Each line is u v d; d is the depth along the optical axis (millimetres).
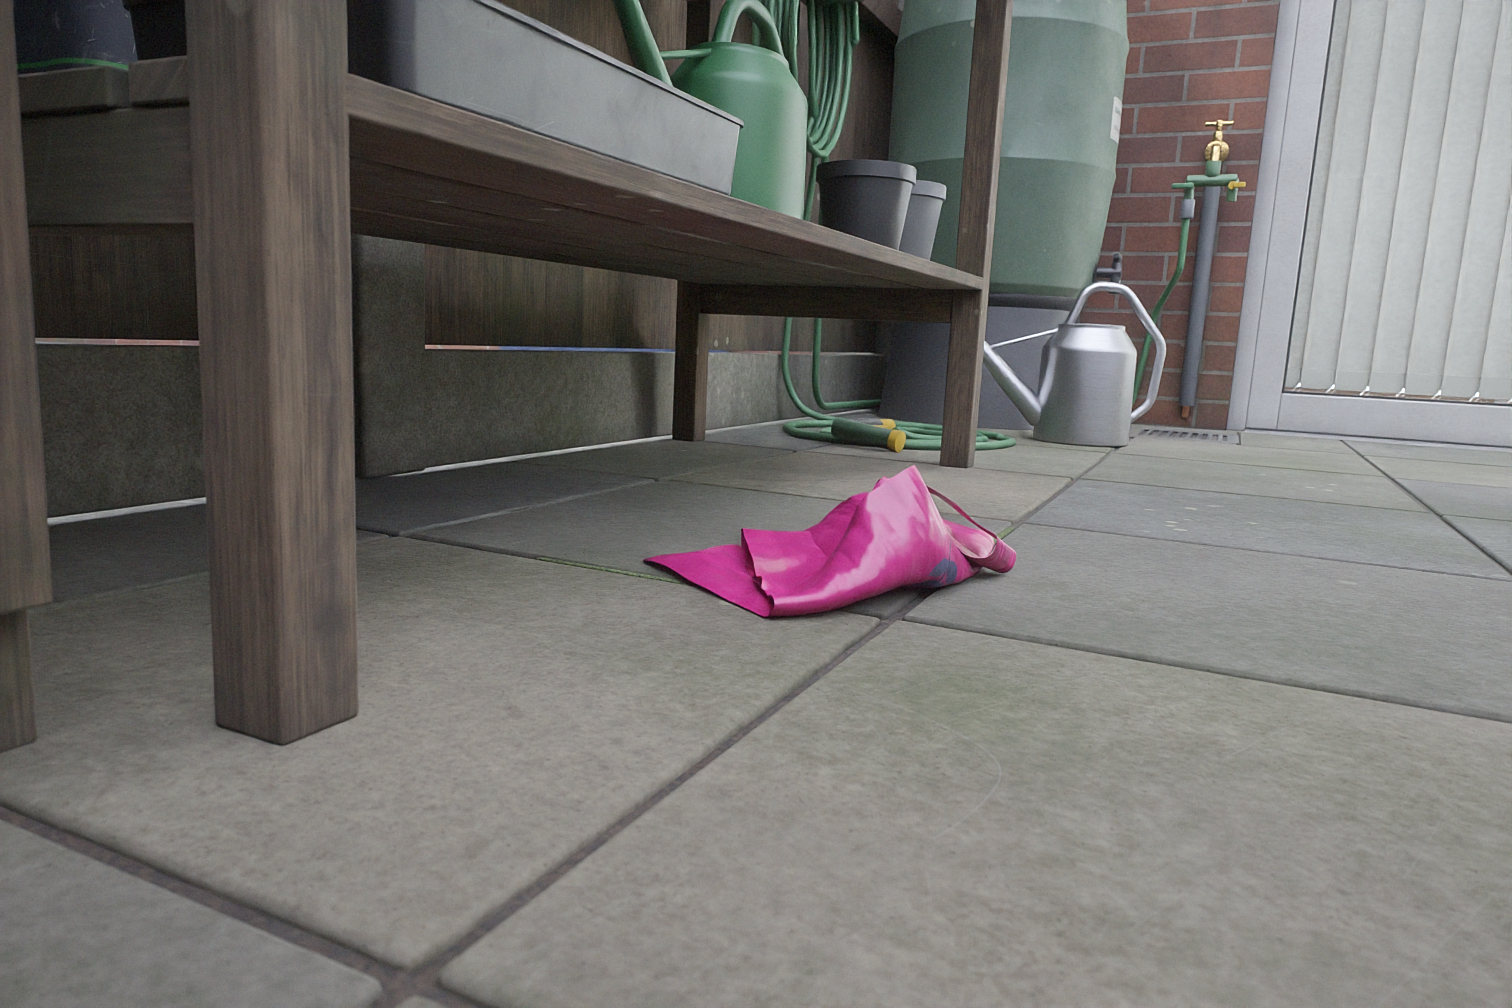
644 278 1741
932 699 530
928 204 1397
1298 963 312
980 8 1444
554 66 563
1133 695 551
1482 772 468
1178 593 793
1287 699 556
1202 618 720
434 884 334
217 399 423
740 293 1671
